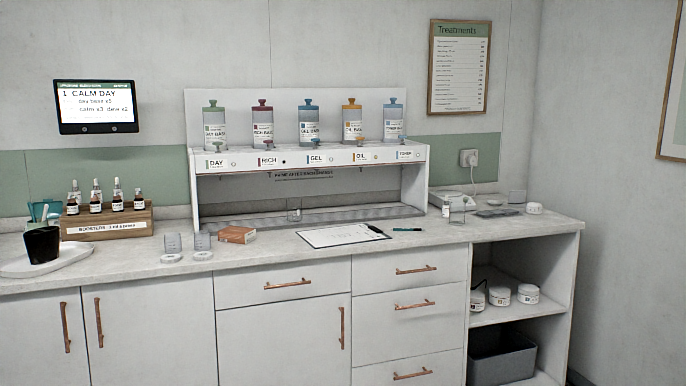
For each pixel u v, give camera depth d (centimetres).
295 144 225.9
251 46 218.5
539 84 264.9
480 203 249.3
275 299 181.3
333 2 225.6
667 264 203.2
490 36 250.9
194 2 208.0
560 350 233.9
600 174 231.2
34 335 158.5
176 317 171.3
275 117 224.8
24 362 159.3
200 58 213.1
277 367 187.2
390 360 203.1
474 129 261.6
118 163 211.2
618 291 226.5
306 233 199.4
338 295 189.0
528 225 211.5
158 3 204.0
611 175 225.5
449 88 250.2
